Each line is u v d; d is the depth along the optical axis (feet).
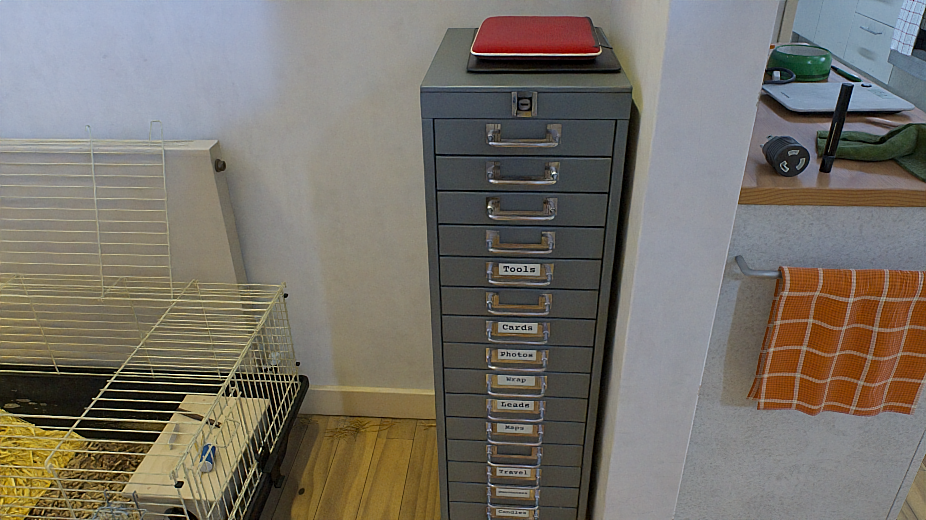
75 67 4.419
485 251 3.314
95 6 4.210
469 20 4.066
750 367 3.623
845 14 13.893
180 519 4.740
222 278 4.858
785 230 3.211
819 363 3.308
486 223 3.238
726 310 3.459
